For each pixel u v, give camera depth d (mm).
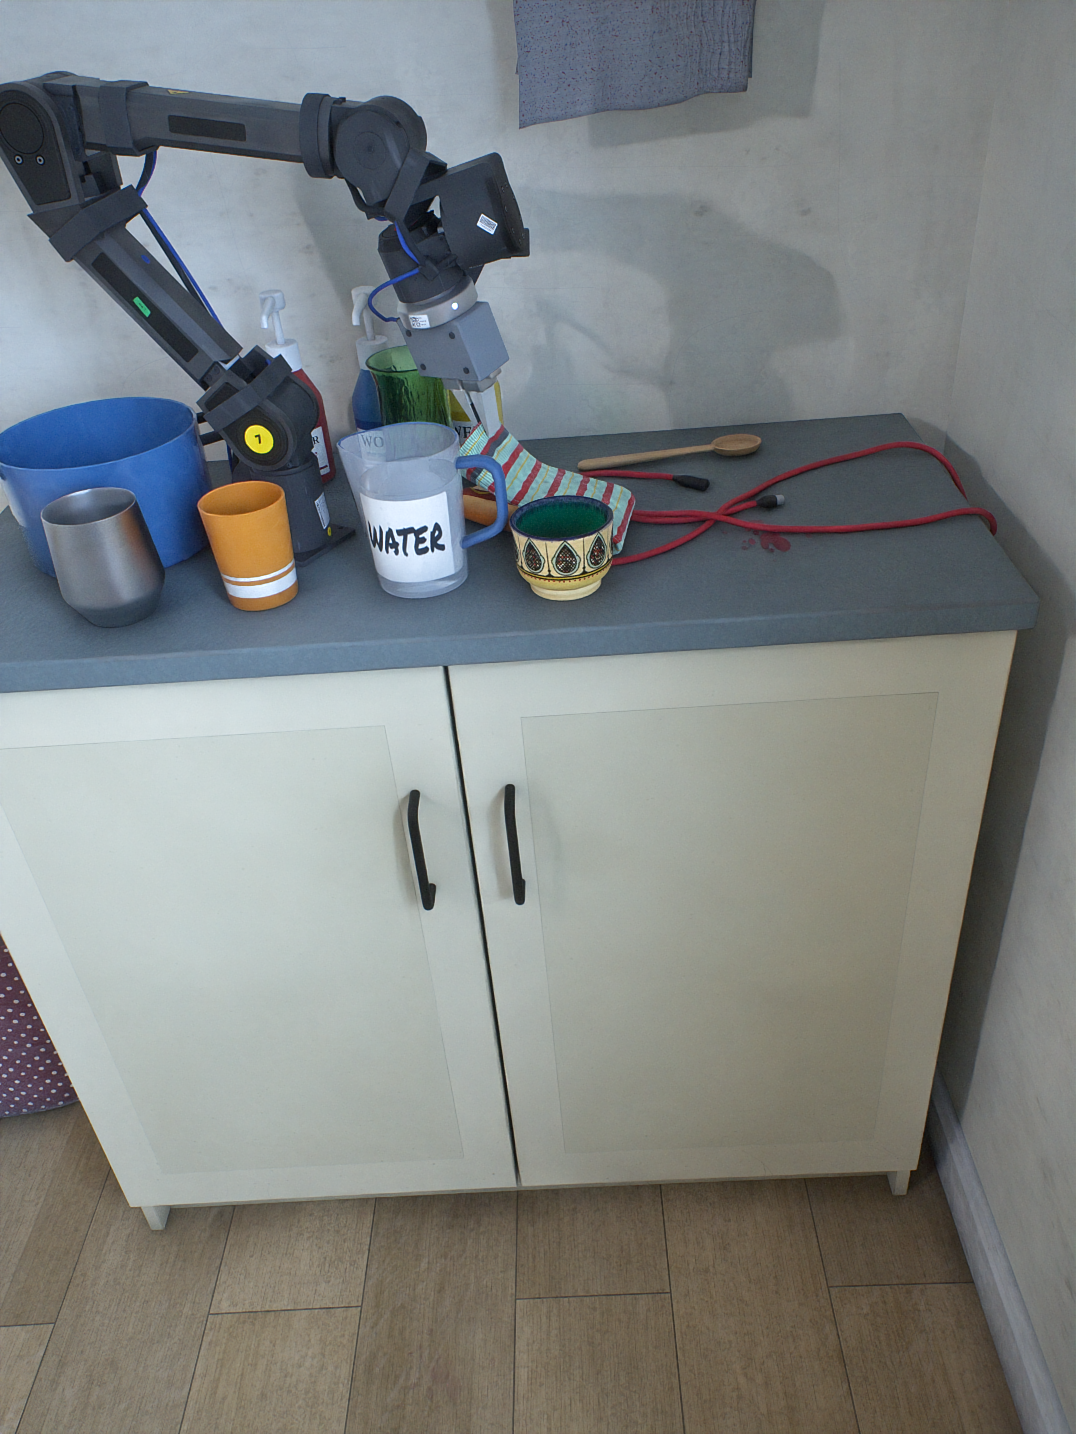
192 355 1000
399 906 1154
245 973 1208
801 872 1131
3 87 881
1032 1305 1237
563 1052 1284
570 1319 1377
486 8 1092
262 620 997
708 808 1083
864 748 1044
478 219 899
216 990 1223
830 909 1160
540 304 1245
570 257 1218
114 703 1012
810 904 1155
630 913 1162
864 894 1148
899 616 942
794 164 1169
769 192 1184
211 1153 1385
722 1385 1305
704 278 1231
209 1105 1333
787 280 1233
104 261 963
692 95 1073
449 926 1171
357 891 1142
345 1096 1326
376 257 1217
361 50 1111
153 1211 1488
